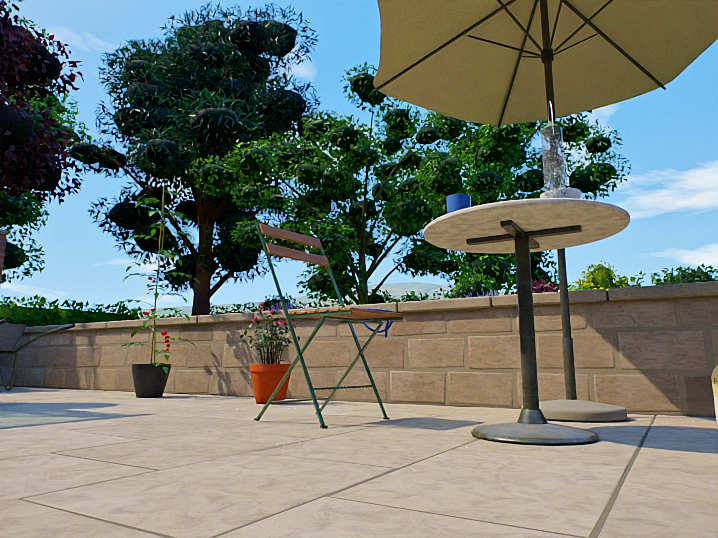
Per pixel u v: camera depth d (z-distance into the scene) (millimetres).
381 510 864
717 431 1902
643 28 2822
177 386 4251
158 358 4430
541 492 990
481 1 2753
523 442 1568
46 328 5347
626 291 2635
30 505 889
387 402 3259
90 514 842
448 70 3187
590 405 2260
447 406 3019
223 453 1421
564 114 3465
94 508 876
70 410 2716
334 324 3555
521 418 1741
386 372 3295
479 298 3026
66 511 864
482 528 771
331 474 1147
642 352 2580
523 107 3529
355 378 3404
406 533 748
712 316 2456
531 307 1803
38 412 2606
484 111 3539
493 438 1630
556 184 1599
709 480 1089
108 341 4824
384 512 853
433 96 3321
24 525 780
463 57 3125
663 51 2923
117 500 927
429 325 3192
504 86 3412
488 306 2994
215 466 1234
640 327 2604
